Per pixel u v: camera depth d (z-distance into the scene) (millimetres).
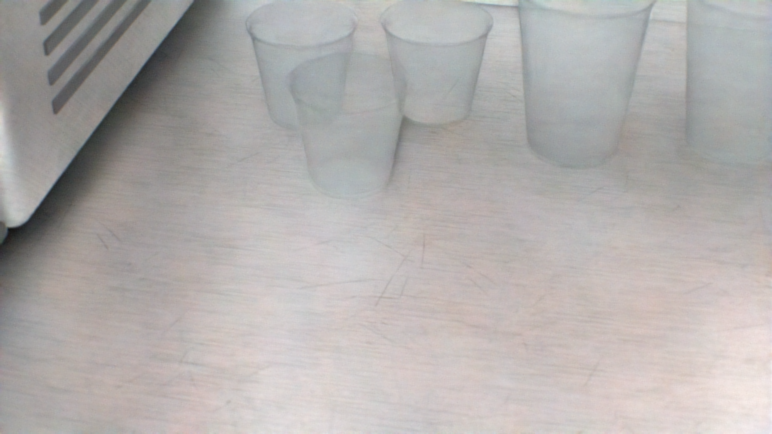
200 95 895
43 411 614
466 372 644
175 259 726
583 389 633
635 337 668
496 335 670
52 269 716
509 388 634
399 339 666
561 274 716
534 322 679
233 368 645
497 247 738
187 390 630
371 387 634
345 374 642
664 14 1006
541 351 659
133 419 611
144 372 641
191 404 621
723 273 717
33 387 629
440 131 853
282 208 772
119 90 834
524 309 689
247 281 708
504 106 883
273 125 858
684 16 1004
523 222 761
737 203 780
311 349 659
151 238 743
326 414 617
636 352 658
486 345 663
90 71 773
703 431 606
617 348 661
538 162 820
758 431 605
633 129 858
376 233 750
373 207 773
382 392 631
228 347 659
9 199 697
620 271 719
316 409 620
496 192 789
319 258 728
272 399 625
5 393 624
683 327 675
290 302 693
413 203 777
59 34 718
